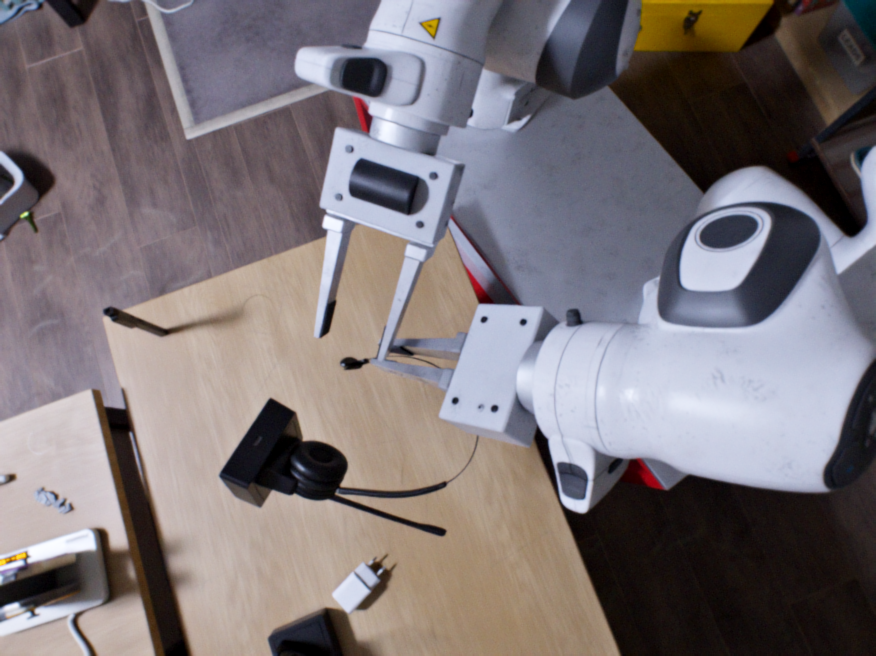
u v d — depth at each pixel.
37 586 0.766
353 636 0.825
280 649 0.768
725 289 0.322
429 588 0.835
